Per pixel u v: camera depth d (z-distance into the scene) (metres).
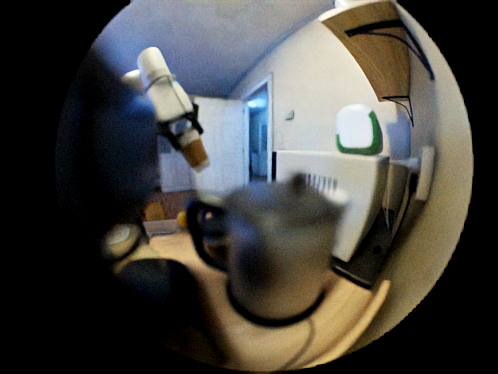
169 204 2.045
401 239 0.188
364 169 0.180
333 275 0.163
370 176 0.170
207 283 0.152
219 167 2.210
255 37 1.102
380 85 0.300
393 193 0.482
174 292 0.088
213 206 0.125
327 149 0.914
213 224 0.210
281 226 0.072
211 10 0.533
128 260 0.050
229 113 2.156
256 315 0.082
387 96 0.356
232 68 1.865
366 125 0.211
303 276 0.072
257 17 0.741
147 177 0.087
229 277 0.161
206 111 1.976
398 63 0.135
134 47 0.518
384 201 0.532
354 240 0.186
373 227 0.302
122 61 0.585
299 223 0.072
